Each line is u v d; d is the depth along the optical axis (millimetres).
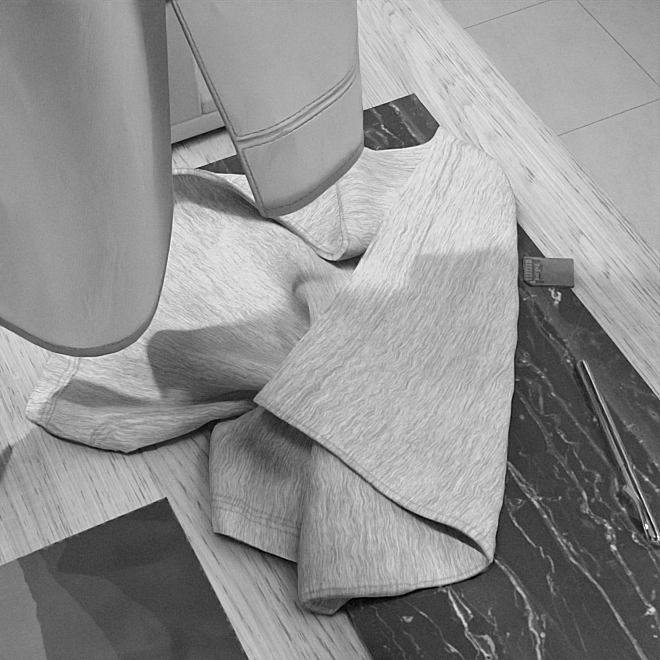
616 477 896
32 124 724
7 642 838
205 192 1035
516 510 883
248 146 806
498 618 838
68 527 887
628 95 2502
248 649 833
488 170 1020
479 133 1093
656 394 938
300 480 881
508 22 2630
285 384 878
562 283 991
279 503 876
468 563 854
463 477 873
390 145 1083
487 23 2630
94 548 876
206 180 1016
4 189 770
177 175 1016
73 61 699
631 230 1028
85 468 913
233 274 1000
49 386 946
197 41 744
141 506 895
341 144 847
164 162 824
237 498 877
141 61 740
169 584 859
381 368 929
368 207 1003
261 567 866
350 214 1001
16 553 876
